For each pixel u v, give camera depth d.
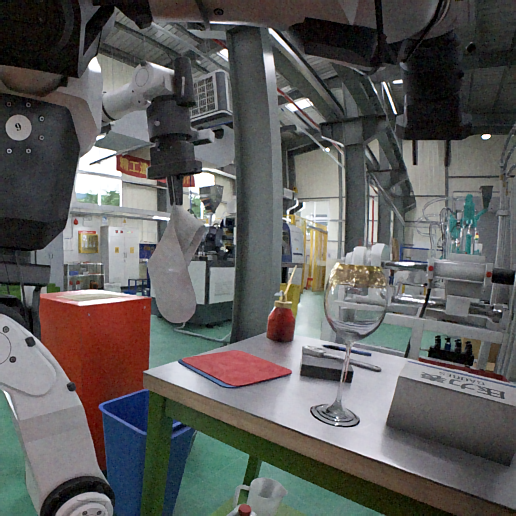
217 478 1.457
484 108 6.457
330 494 1.213
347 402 0.457
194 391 0.550
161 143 0.583
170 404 0.627
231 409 0.489
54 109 0.338
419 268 1.365
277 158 2.911
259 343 0.835
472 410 0.266
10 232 0.386
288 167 16.079
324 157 14.340
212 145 5.020
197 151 4.824
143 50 8.641
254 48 2.734
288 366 0.647
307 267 10.860
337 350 0.741
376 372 0.571
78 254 9.359
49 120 0.342
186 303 0.651
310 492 1.255
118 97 0.641
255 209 3.237
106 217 9.693
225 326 4.798
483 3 3.370
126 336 1.419
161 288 0.662
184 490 1.395
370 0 0.144
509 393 0.249
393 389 0.481
